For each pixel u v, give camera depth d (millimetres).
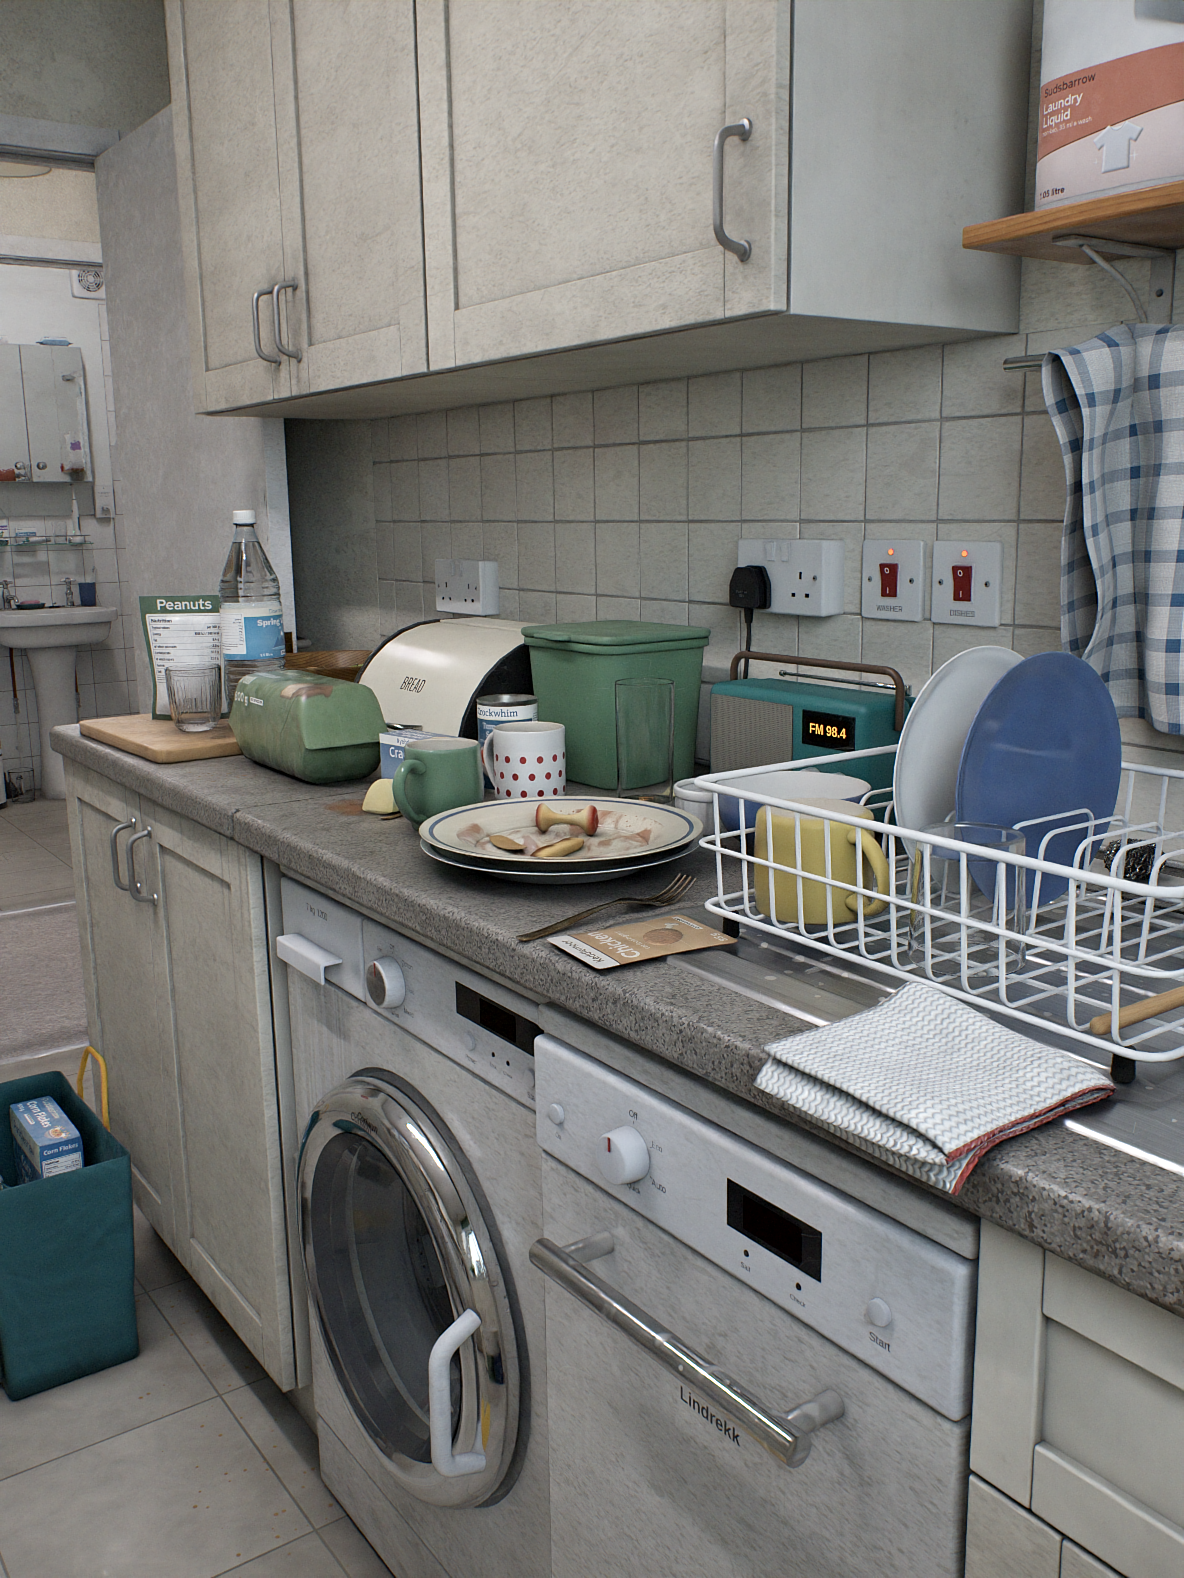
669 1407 1029
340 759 1704
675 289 1250
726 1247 938
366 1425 1502
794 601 1586
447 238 1558
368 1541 1695
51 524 6244
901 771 1060
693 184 1223
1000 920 851
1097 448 1168
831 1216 847
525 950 1077
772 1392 924
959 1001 862
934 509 1445
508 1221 1270
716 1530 999
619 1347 1076
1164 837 982
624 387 1847
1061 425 1170
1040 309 1310
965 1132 713
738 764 1508
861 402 1509
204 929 1781
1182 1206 662
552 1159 1124
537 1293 1242
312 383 1890
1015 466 1356
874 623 1535
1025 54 1277
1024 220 1113
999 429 1366
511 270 1474
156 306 2755
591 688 1631
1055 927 1108
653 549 1841
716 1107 937
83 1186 1972
